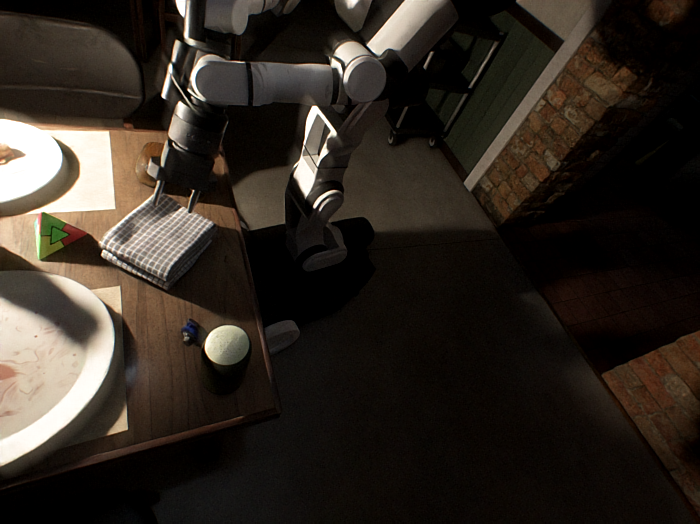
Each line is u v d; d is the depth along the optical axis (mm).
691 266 3067
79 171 838
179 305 722
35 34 987
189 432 599
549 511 1462
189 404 623
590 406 1845
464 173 2719
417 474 1391
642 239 3087
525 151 2284
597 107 1873
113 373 615
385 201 2322
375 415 1477
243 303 767
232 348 562
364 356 1621
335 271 1640
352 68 627
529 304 2160
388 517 1275
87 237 748
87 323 641
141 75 1122
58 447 537
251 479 1218
